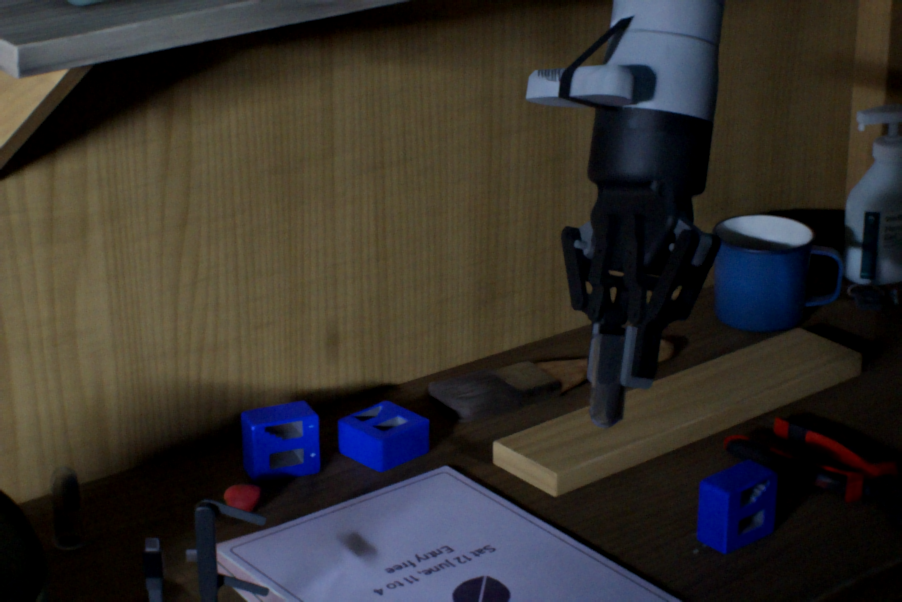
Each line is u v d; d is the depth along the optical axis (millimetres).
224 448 1659
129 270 1573
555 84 1326
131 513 1562
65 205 1522
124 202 1551
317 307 1692
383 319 1737
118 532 1535
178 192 1577
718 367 1749
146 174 1555
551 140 1787
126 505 1573
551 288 1842
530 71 1749
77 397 1580
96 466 1610
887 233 1938
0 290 1511
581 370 1761
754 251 1825
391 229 1713
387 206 1703
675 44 1328
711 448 1659
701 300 1929
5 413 1546
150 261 1582
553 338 1852
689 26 1331
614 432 1640
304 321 1688
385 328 1742
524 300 1826
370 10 1632
